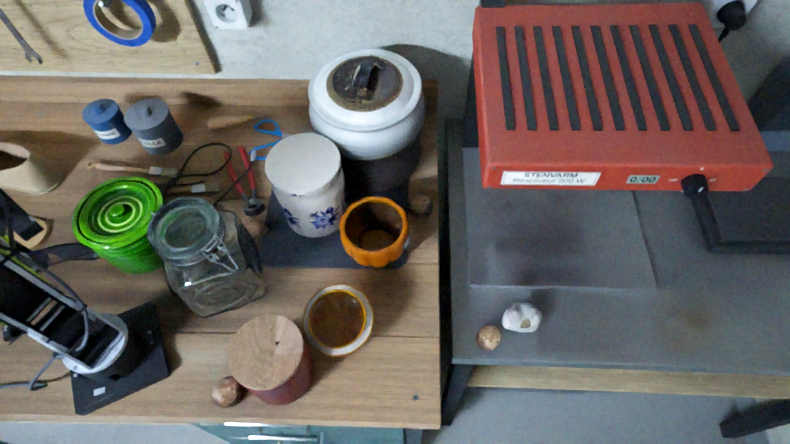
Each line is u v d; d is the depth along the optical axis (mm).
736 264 982
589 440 1597
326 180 842
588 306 945
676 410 1638
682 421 1621
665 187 706
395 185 1012
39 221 994
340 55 948
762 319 924
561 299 953
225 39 1033
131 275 937
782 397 1221
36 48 1052
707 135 690
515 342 912
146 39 954
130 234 847
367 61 902
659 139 689
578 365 901
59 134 1124
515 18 830
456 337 920
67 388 833
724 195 1018
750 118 703
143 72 1094
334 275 925
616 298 952
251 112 1145
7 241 826
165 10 960
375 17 975
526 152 683
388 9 959
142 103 1051
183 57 1054
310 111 921
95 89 1135
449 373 1173
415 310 886
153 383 829
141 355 835
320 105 882
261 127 1121
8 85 1136
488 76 762
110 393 811
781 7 936
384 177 978
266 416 800
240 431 1238
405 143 909
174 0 941
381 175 970
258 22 995
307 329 818
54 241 980
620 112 712
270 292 911
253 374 713
